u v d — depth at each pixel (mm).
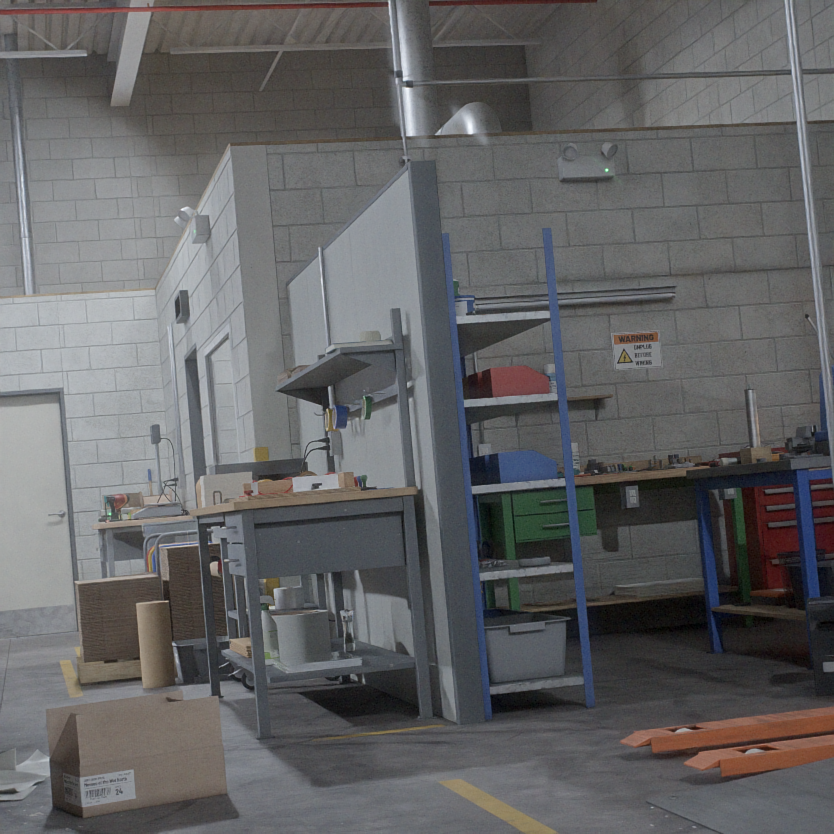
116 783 5068
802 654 7758
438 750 5757
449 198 9772
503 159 9859
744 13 12577
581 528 9222
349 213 9634
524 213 9869
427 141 9766
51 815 5119
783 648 8096
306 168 9598
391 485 7223
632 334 9956
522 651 6577
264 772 5607
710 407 10039
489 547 7240
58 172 16622
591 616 9791
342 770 5501
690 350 10035
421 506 6708
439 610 6544
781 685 6695
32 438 14741
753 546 9637
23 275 15766
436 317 6445
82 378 14776
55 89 16671
